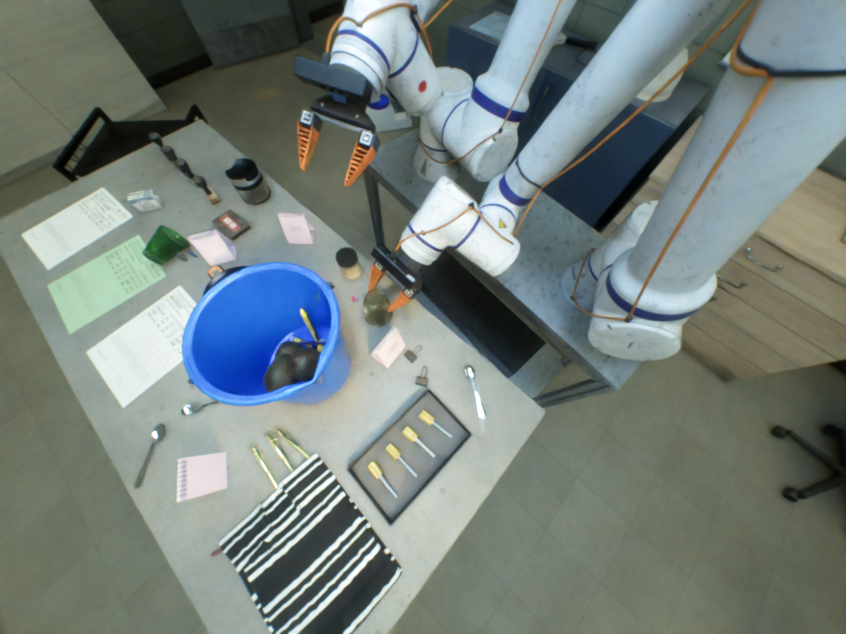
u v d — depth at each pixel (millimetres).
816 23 200
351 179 505
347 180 507
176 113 2588
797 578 1262
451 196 539
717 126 285
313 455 626
